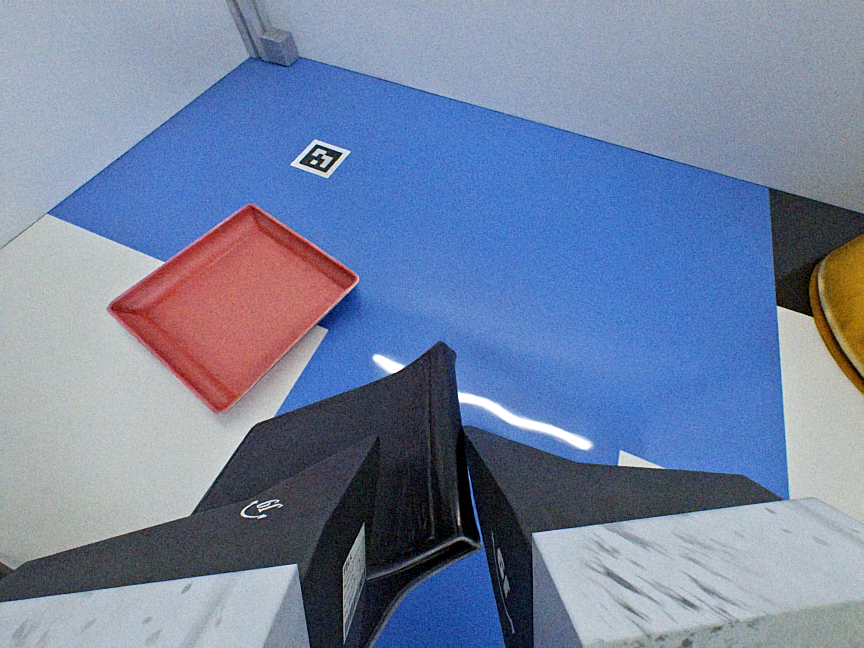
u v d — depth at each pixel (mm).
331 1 456
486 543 66
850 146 374
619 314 347
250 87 505
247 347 308
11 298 332
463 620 232
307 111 483
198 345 308
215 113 474
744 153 420
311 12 479
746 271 378
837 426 302
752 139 404
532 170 442
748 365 326
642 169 450
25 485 260
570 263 375
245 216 360
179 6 429
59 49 346
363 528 64
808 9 303
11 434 276
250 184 414
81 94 373
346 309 339
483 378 311
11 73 322
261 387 300
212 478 266
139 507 256
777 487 277
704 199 428
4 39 311
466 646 226
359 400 130
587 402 304
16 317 323
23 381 296
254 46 528
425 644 226
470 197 416
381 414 117
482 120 487
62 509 254
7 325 319
